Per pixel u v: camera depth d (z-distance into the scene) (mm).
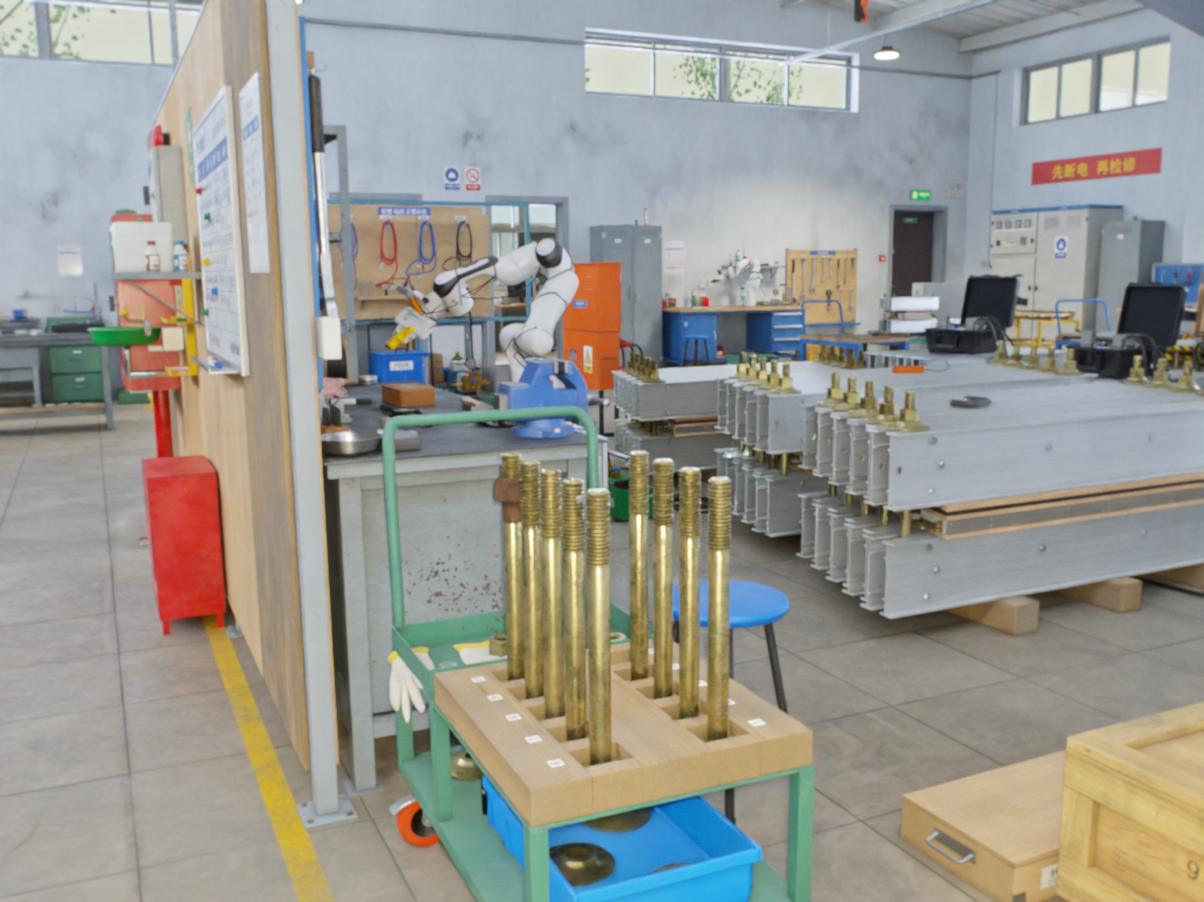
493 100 12616
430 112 12331
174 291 5037
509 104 12703
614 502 5565
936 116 15319
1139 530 4079
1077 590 4124
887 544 3570
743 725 1818
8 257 10786
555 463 2737
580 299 8470
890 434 3512
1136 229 12795
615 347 8298
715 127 13880
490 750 1768
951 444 3621
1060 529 3899
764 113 14149
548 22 12751
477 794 2238
